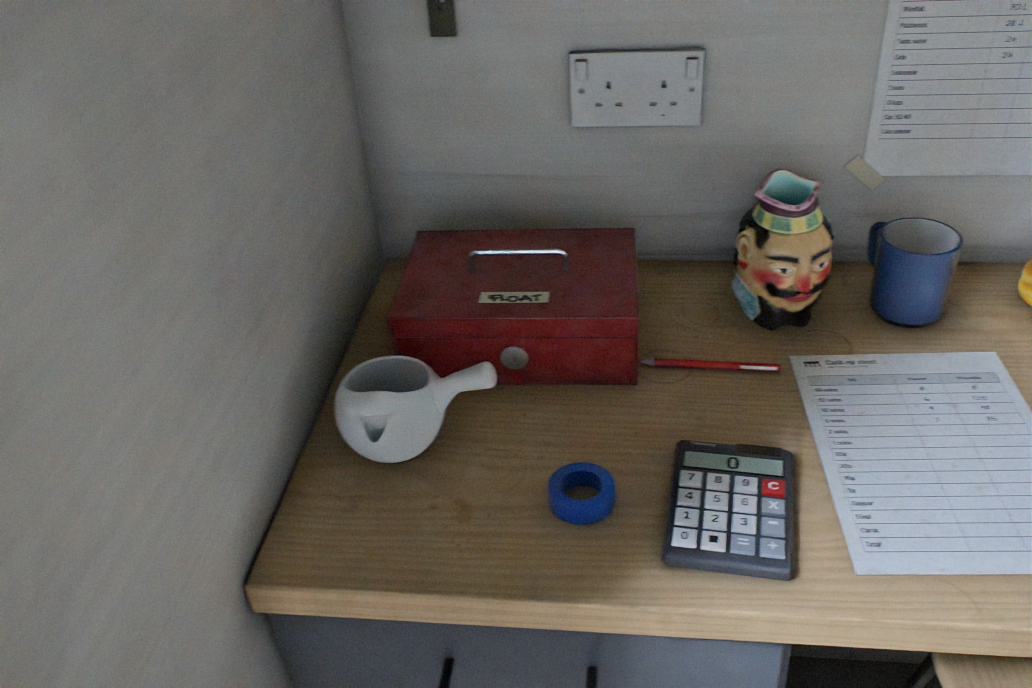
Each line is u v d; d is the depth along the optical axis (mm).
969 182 1091
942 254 984
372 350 1074
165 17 670
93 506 593
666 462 897
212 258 750
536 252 1012
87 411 584
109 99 602
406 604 796
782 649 803
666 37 1036
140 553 650
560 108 1097
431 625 840
